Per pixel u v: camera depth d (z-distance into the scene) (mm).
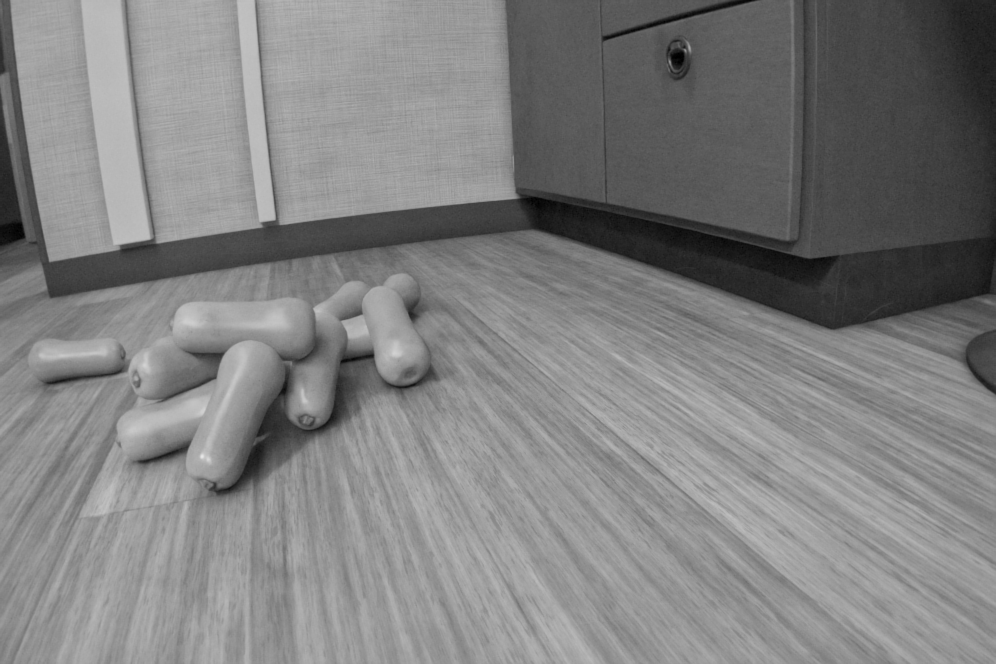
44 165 1135
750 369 630
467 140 1476
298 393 522
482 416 560
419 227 1500
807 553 345
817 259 739
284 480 463
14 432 551
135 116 1172
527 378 641
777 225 696
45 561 353
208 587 340
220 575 352
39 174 1136
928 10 647
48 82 1086
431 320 858
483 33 1405
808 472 431
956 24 673
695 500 412
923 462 425
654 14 836
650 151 925
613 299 915
